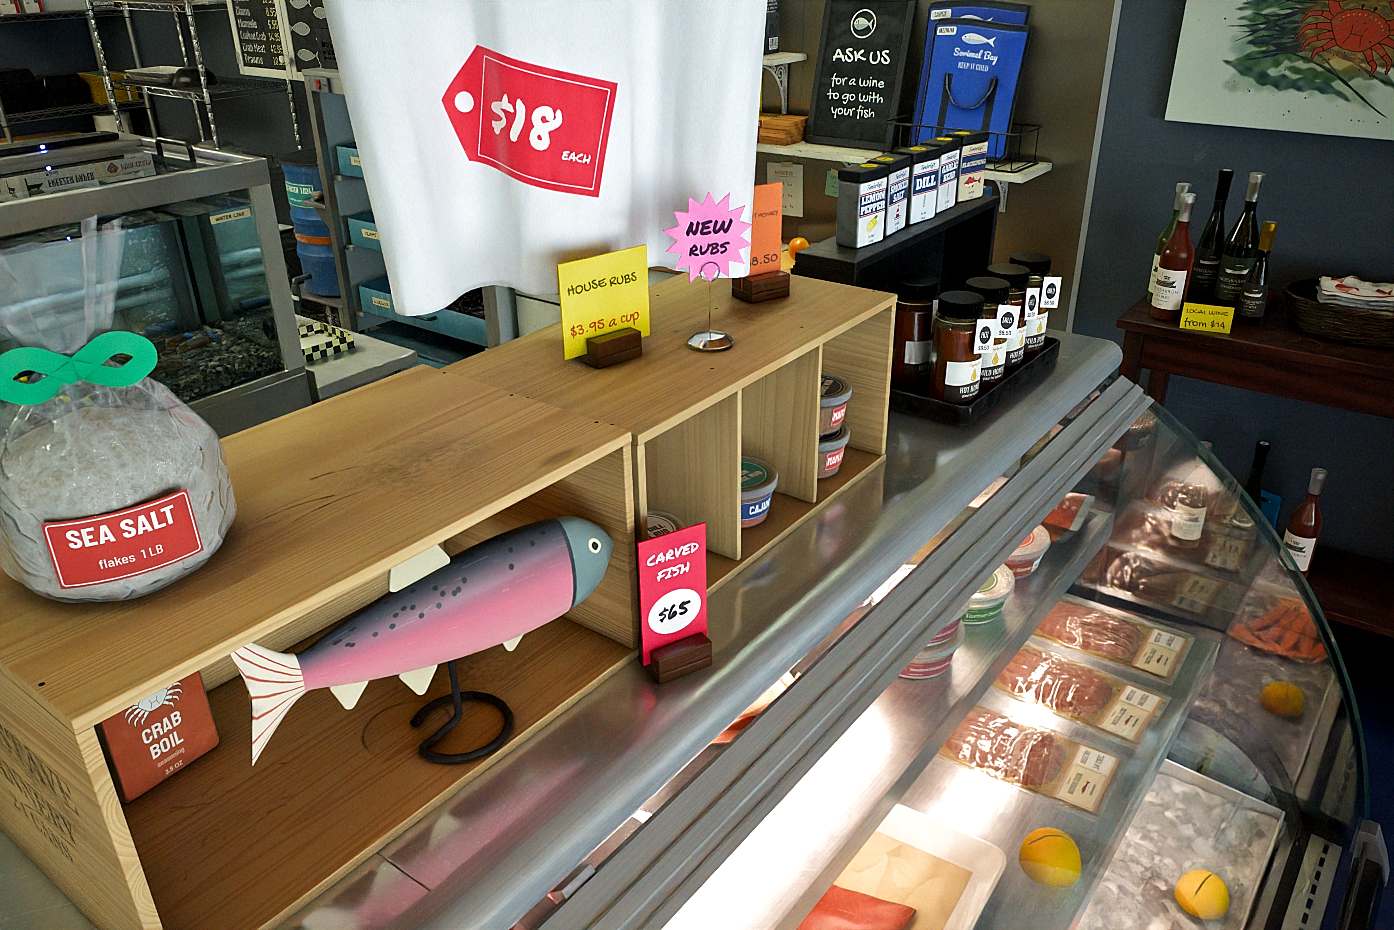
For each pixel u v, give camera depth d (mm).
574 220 949
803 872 1008
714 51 937
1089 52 2860
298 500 708
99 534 572
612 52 910
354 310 4469
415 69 872
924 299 1321
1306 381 2463
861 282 1432
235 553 648
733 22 931
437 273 942
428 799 733
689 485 1006
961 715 1240
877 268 1458
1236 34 2612
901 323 1340
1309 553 2725
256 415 2354
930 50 3077
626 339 950
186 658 555
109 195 1985
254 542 660
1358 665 2959
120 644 566
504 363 957
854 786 1108
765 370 944
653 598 839
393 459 762
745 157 992
